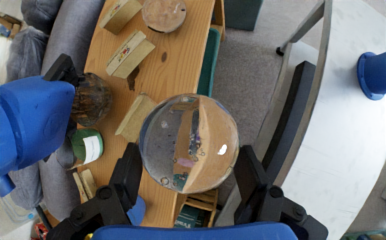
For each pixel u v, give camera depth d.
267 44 0.821
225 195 0.936
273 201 0.078
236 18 0.710
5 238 0.335
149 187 0.308
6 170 0.067
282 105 0.635
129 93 0.300
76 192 0.376
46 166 0.302
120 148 0.313
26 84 0.094
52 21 0.302
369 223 0.718
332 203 0.276
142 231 0.055
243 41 0.846
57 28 0.264
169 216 0.307
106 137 0.319
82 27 0.293
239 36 0.847
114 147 0.316
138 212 0.265
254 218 0.089
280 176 0.327
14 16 1.184
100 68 0.310
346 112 0.259
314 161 0.282
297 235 0.072
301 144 0.287
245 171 0.108
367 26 0.219
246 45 0.845
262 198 0.086
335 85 0.261
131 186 0.092
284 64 0.629
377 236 0.635
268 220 0.068
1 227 0.359
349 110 0.257
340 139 0.266
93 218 0.065
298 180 0.292
